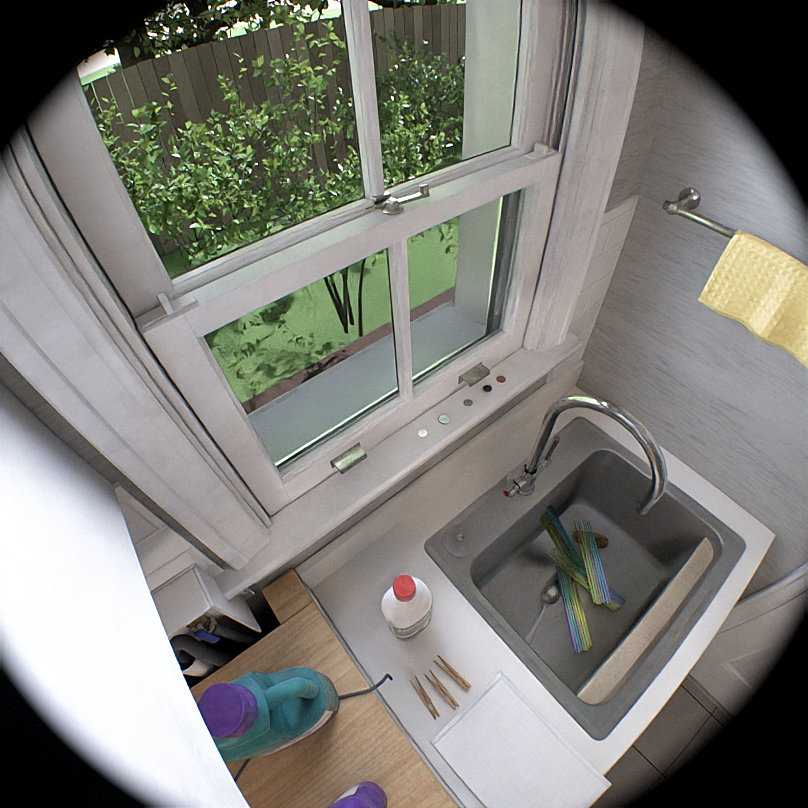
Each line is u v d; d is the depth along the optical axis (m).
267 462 0.596
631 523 1.083
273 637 0.694
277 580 0.759
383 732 0.592
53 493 0.273
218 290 0.403
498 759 0.638
